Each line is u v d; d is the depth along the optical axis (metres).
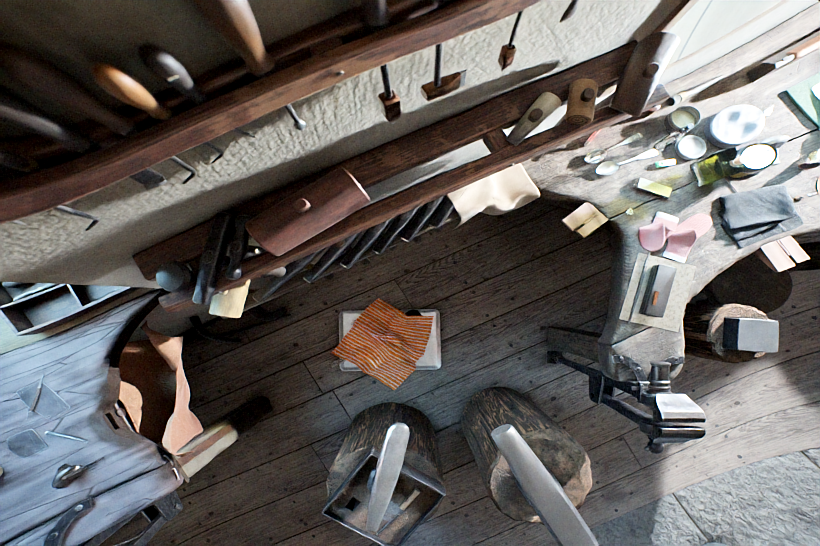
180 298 0.783
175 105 0.407
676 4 0.757
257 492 1.983
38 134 0.366
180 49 0.370
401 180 1.082
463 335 2.006
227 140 0.551
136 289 1.111
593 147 1.225
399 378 1.996
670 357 1.197
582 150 1.225
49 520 1.117
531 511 1.280
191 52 0.378
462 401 1.997
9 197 0.402
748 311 1.319
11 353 1.118
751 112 1.197
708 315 1.352
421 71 0.587
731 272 1.565
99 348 1.117
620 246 1.244
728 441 1.990
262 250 0.861
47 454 1.110
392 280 2.025
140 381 1.374
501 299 2.011
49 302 1.114
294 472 1.986
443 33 0.429
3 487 1.109
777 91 1.229
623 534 1.979
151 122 0.416
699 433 1.015
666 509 1.981
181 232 0.792
